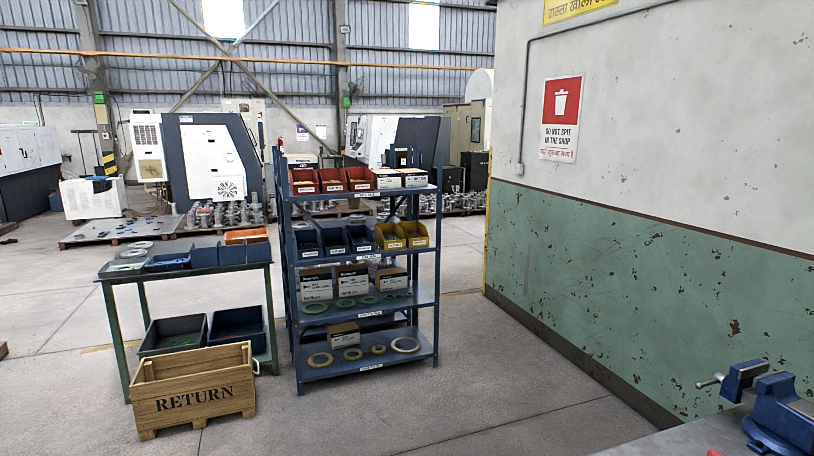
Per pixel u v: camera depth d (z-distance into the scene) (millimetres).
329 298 2933
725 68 1923
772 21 1737
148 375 2497
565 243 3040
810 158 1657
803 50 1648
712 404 2116
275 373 2924
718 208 2006
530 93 3270
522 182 3469
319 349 3043
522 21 3287
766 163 1801
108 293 2448
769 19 1746
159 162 7119
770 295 1830
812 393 1717
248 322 3387
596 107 2659
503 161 3708
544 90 3108
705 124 2029
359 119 10351
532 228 3395
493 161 3864
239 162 7623
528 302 3536
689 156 2118
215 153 7454
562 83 2923
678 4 2104
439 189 2695
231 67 10872
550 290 3247
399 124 8900
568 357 3117
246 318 3374
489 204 3997
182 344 3095
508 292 3815
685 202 2158
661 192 2282
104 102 10075
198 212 6430
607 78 2558
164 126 7098
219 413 2448
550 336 3296
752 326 1909
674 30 2135
